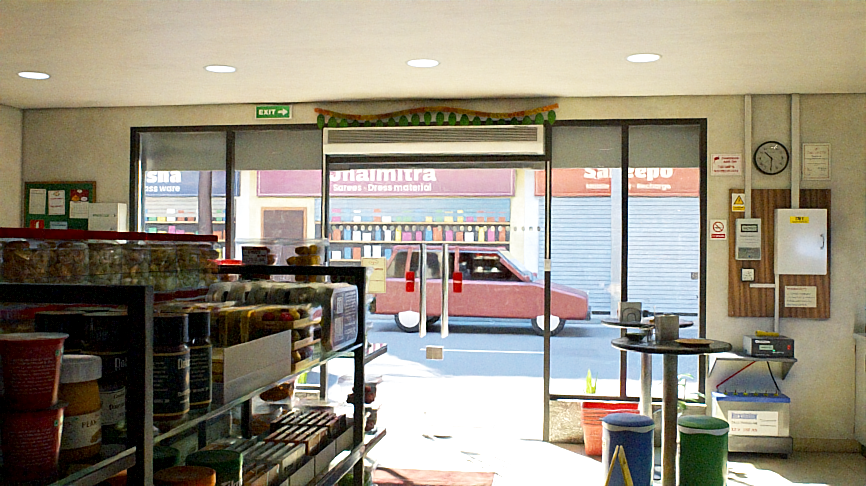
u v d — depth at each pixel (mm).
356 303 2178
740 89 6011
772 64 5182
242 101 6715
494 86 6014
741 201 6178
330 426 2065
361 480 2227
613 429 4843
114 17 4234
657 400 6292
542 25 4346
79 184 7005
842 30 4348
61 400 946
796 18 4139
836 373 6084
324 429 2012
